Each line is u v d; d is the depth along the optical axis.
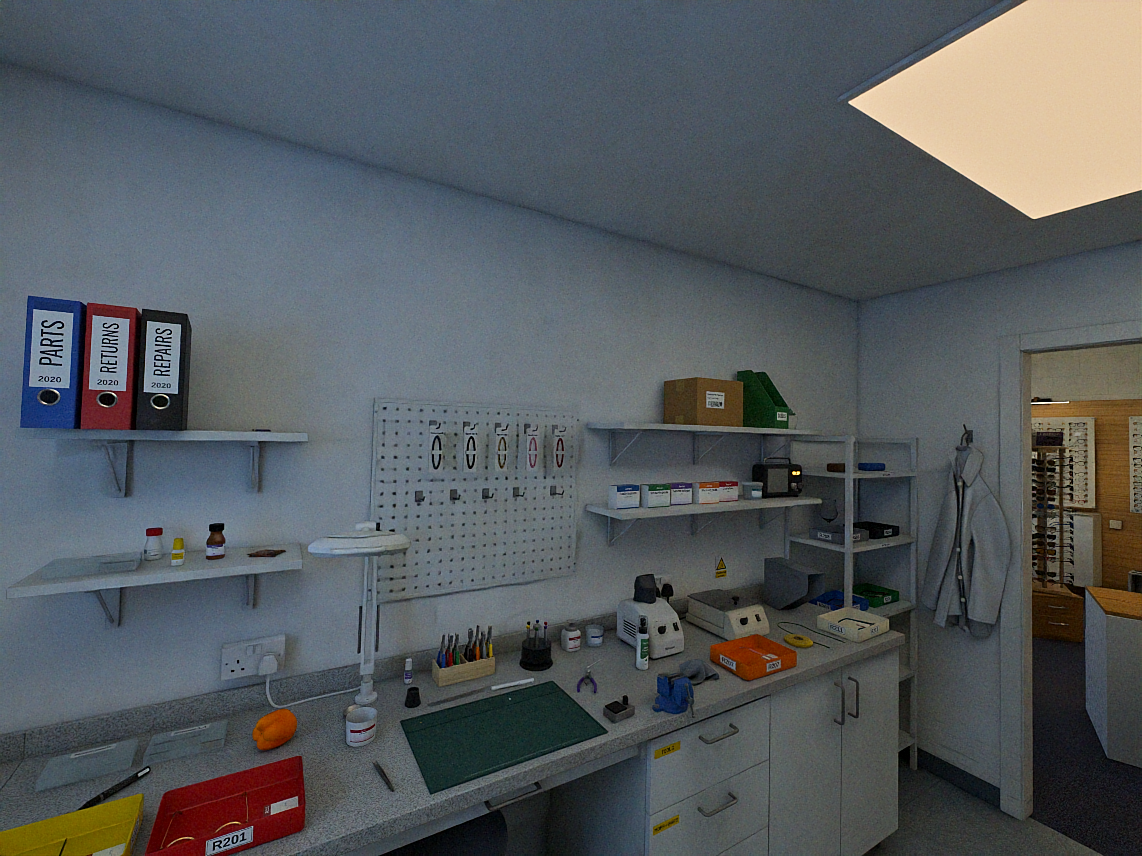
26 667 1.153
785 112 1.255
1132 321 1.975
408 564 1.580
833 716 1.782
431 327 1.643
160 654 1.276
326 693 1.447
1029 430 2.301
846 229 1.941
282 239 1.428
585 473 1.943
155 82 1.201
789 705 1.657
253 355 1.388
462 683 1.523
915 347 2.658
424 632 1.618
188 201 1.318
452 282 1.681
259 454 1.392
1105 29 0.964
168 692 1.284
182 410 1.097
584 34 1.025
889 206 1.743
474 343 1.718
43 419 0.984
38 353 0.981
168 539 1.288
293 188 1.444
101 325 1.029
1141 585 5.109
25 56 1.126
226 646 1.324
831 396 2.781
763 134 1.348
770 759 1.605
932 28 0.989
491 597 1.738
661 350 2.150
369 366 1.543
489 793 1.095
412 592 1.585
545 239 1.866
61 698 1.182
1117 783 2.471
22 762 1.124
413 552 1.588
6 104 1.148
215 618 1.336
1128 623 2.640
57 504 1.183
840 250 2.157
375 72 1.149
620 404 2.034
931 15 0.959
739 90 1.179
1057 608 4.286
